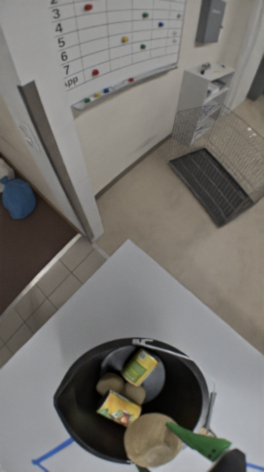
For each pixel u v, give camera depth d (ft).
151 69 3.519
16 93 1.537
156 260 5.270
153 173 6.391
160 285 2.183
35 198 5.730
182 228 5.624
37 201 6.014
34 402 1.624
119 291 2.160
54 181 3.240
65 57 2.048
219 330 1.969
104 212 5.826
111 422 1.278
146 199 5.994
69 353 1.889
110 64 2.721
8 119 2.455
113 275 2.229
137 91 3.892
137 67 3.206
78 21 1.625
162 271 2.244
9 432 1.390
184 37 3.258
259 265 5.166
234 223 5.694
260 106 8.909
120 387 1.534
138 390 1.531
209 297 4.868
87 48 2.149
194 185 6.171
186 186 6.197
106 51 2.422
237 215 5.518
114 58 2.658
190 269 5.166
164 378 1.742
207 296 4.879
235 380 1.719
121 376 1.759
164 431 0.538
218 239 5.491
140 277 2.220
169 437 0.513
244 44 4.235
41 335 1.954
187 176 6.312
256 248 5.373
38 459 1.254
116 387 1.513
